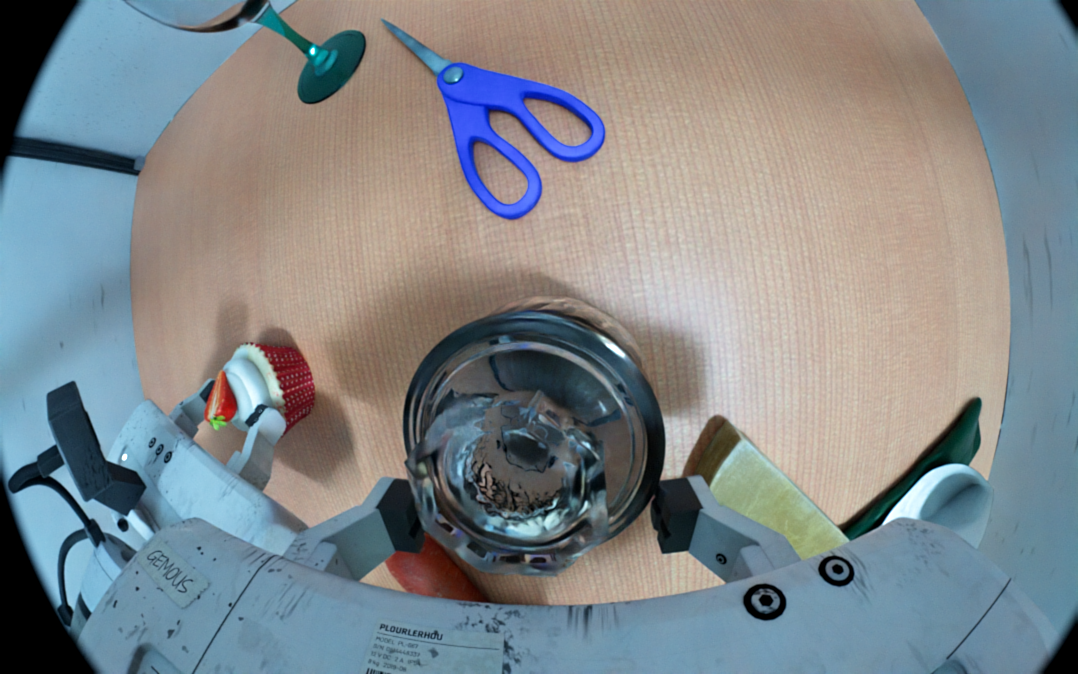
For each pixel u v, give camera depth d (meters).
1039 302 0.102
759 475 0.148
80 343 0.123
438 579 0.163
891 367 0.163
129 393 0.210
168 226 0.205
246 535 0.078
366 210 0.181
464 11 0.165
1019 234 0.117
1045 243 0.085
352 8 0.170
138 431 0.093
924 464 0.155
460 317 0.182
